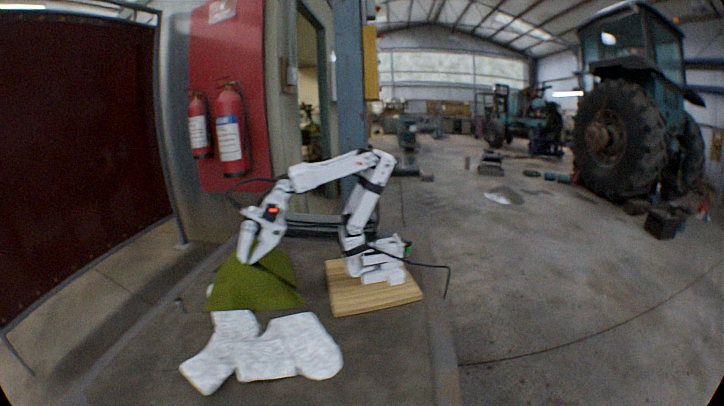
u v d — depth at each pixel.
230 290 0.406
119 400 0.124
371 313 0.373
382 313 0.372
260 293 0.407
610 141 2.053
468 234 1.814
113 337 0.657
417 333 0.322
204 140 1.288
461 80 11.468
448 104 11.898
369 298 0.391
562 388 0.478
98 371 0.148
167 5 1.168
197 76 1.285
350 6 0.896
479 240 1.704
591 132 2.120
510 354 0.730
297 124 1.667
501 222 1.960
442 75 11.543
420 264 0.470
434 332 0.328
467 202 2.499
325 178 0.347
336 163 0.349
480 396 0.584
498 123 6.415
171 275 1.301
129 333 0.254
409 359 0.277
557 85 8.748
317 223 0.652
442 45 10.990
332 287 0.423
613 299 0.771
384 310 0.379
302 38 3.463
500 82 11.079
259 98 1.288
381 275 0.430
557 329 0.766
